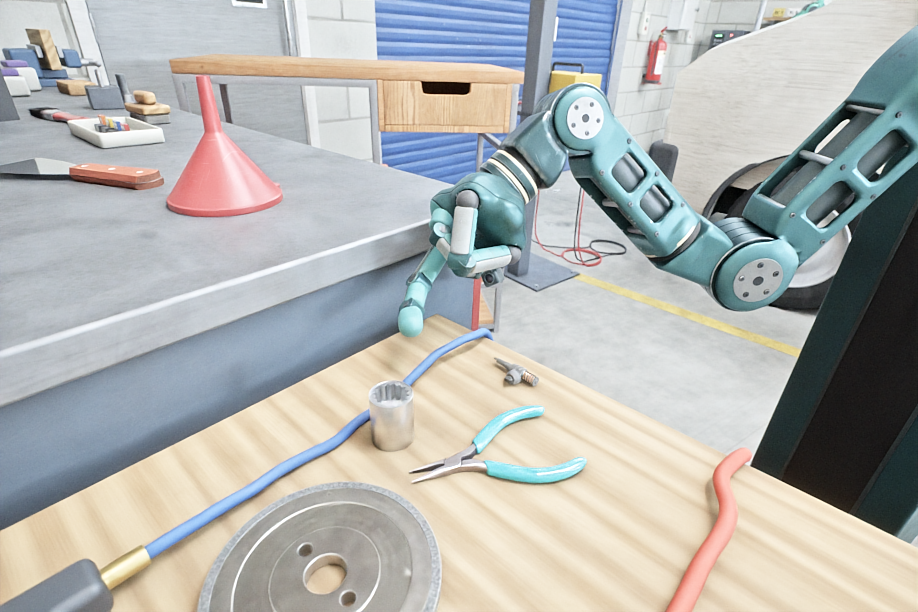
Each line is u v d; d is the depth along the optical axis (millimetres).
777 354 1967
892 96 455
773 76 2002
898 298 684
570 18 3944
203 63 1382
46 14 1583
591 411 403
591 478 340
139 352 332
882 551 299
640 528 307
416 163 3189
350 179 635
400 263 510
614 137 473
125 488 317
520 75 1556
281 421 378
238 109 2131
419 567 268
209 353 382
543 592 268
